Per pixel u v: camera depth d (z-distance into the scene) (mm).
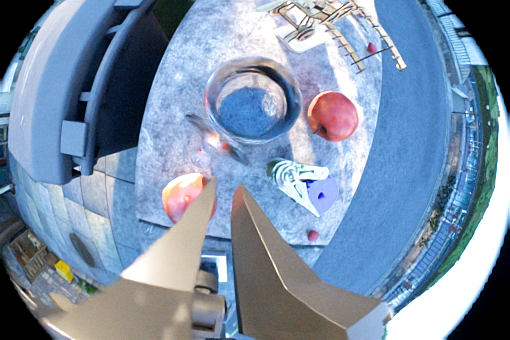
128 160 1075
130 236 1264
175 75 183
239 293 54
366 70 205
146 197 227
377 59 199
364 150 248
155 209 234
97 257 1307
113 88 230
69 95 114
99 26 86
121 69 224
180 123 204
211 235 265
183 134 208
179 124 204
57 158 129
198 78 189
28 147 77
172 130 205
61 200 1035
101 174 1064
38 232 1037
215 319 134
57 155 128
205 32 167
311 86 206
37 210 955
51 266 912
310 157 237
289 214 263
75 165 190
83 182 1047
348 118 151
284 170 190
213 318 134
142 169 214
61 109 111
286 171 194
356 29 176
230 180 234
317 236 261
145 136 202
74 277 1355
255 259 50
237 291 56
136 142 436
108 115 252
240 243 62
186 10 329
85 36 78
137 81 310
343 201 272
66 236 1166
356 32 179
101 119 232
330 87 208
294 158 235
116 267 1374
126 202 1166
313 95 210
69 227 1140
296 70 198
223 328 830
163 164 216
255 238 53
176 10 316
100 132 243
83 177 1035
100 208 1144
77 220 1135
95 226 1187
